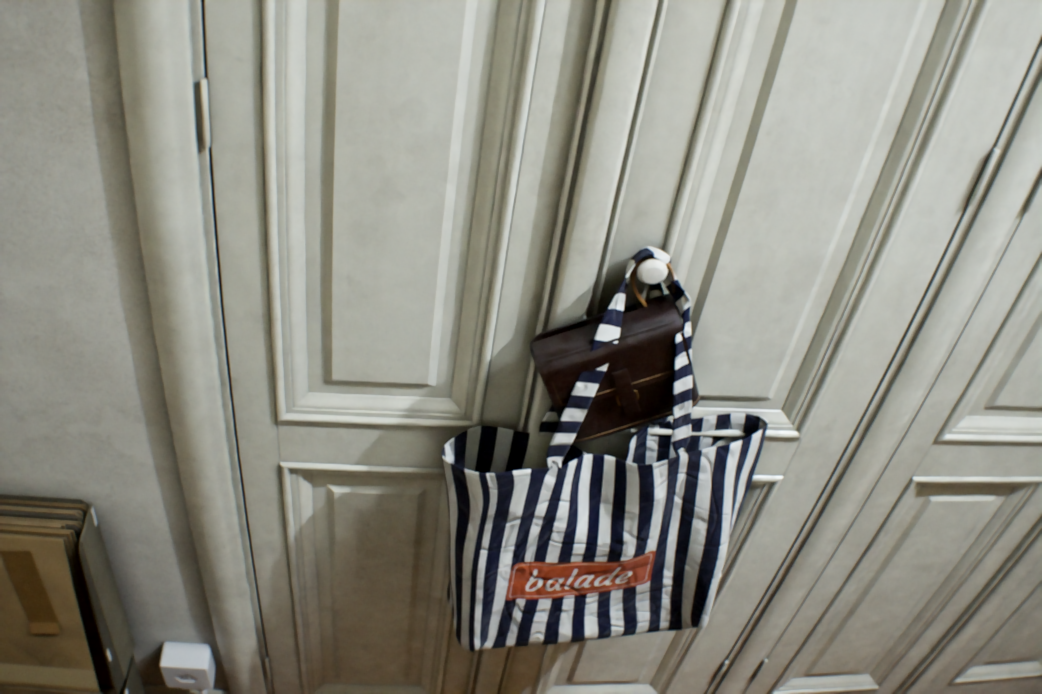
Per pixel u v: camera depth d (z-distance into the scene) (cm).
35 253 104.1
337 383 123.8
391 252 109.2
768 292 116.7
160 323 110.9
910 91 98.4
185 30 86.2
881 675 192.1
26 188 98.0
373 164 101.0
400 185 103.0
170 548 144.1
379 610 160.6
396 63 92.9
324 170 101.7
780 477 140.5
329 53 92.0
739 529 150.0
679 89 95.9
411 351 119.9
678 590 139.7
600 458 125.0
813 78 96.4
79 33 86.3
